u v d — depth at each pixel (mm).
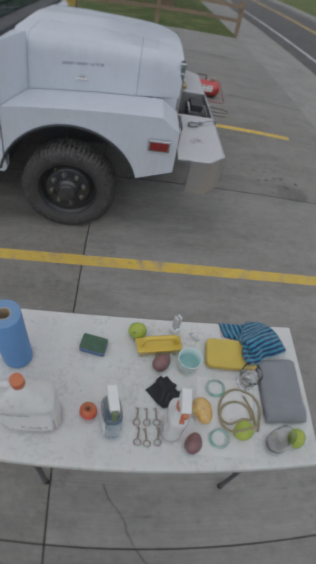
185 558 1426
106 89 2307
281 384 1299
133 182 3359
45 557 1338
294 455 1135
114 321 1409
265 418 1206
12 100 2090
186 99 3312
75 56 2117
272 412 1211
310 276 2861
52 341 1305
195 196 3354
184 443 1092
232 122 4756
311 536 1550
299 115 5542
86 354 1293
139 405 1193
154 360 1268
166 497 1620
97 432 1106
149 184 3374
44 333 1321
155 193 3288
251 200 3466
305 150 4562
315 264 2975
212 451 1117
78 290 2411
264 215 3330
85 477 1628
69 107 2094
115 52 2125
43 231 2740
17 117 2100
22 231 2707
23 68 2108
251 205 3406
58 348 1290
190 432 1153
